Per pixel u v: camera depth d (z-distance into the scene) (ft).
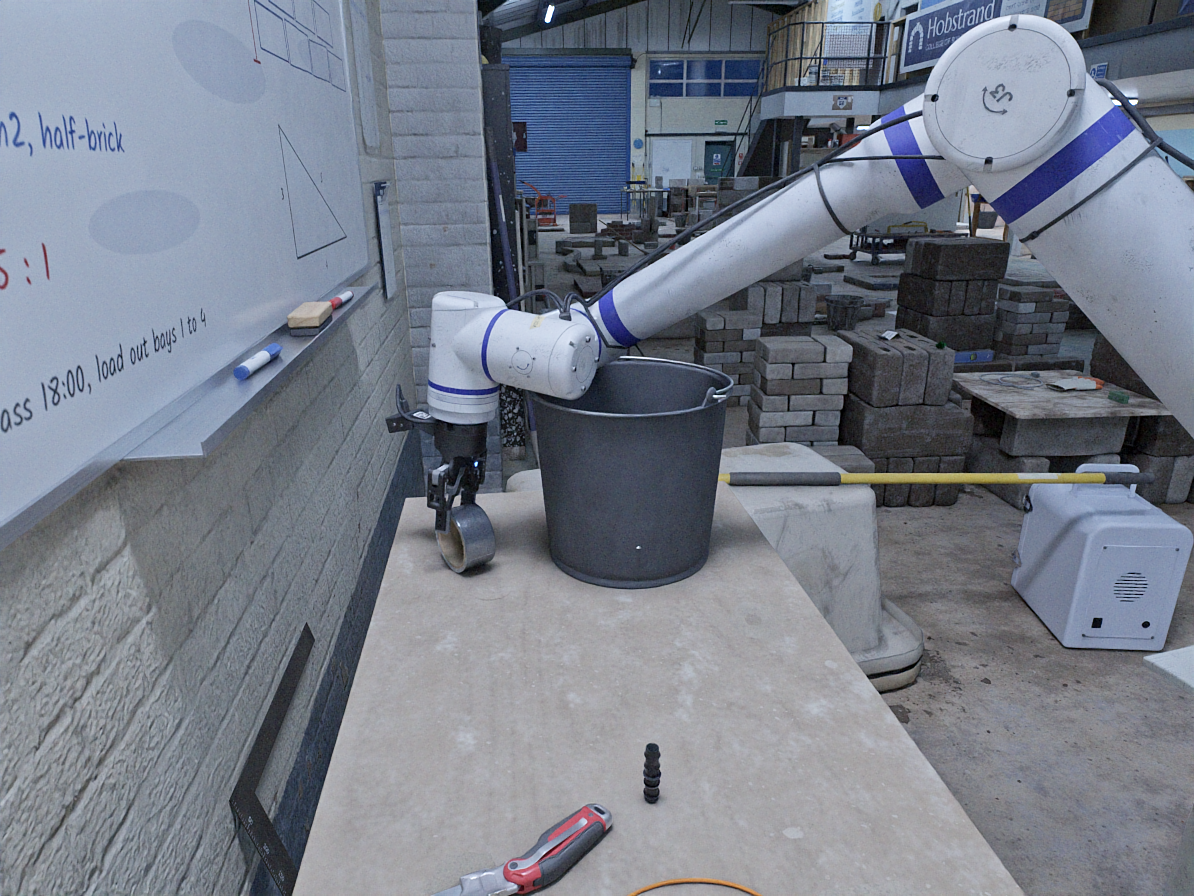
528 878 2.055
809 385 9.925
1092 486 7.491
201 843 2.841
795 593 3.513
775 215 2.990
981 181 2.288
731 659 3.049
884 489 10.145
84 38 2.222
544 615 3.366
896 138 2.691
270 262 3.869
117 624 2.323
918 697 6.578
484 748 2.599
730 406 14.544
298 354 3.390
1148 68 28.801
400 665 3.040
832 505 6.355
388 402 7.650
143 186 2.537
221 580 3.145
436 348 3.385
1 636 1.807
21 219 1.888
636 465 3.303
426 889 2.094
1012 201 2.239
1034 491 7.746
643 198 69.068
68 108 2.120
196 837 2.802
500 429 11.218
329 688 4.799
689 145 74.751
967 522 9.762
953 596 8.101
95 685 2.190
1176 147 42.958
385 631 3.266
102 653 2.233
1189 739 6.074
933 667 6.966
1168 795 5.543
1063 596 7.170
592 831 2.198
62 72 2.100
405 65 8.533
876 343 9.974
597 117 72.797
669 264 3.272
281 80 4.238
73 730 2.074
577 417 3.292
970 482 6.553
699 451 3.395
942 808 2.336
